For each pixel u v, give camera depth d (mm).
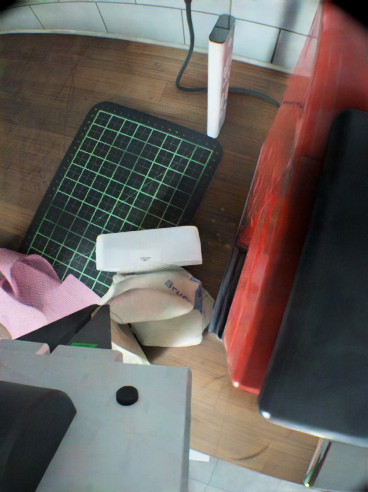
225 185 391
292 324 95
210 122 362
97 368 80
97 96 431
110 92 429
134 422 60
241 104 400
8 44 472
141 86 423
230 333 155
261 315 110
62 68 446
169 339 366
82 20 417
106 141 416
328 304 92
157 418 62
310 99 123
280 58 379
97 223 405
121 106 420
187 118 408
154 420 61
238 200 387
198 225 390
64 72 445
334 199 96
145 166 405
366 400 87
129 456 52
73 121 431
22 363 80
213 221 387
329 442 91
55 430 52
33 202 425
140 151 408
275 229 119
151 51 428
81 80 438
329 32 121
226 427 358
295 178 115
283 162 149
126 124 415
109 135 417
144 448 54
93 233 404
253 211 236
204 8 335
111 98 427
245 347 111
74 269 402
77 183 415
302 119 126
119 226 400
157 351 379
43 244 412
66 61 447
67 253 406
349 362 89
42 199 420
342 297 92
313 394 90
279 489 1133
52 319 386
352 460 89
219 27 227
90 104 431
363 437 86
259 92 393
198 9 340
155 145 406
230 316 178
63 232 410
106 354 99
